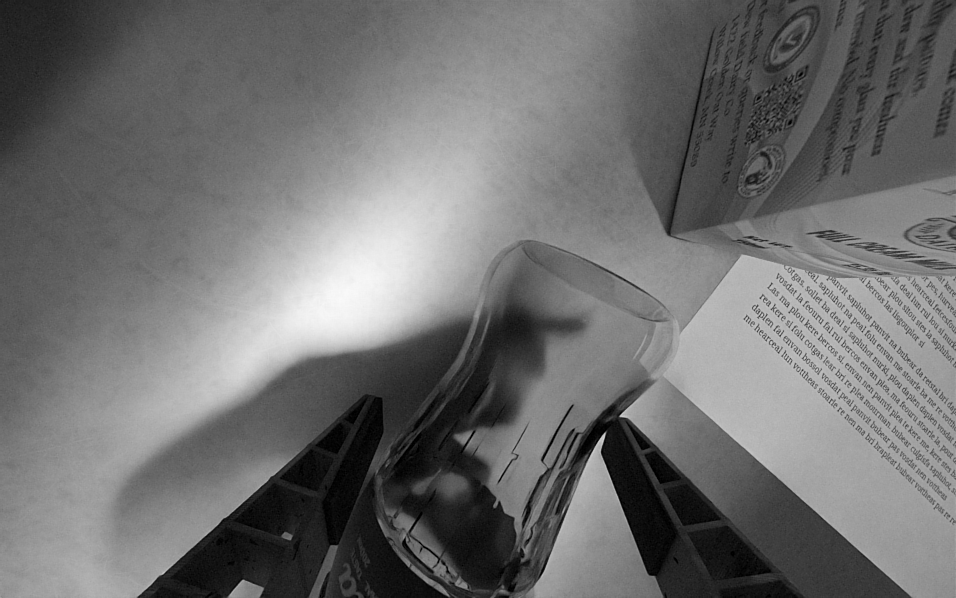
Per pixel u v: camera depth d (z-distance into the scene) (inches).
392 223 4.48
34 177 3.86
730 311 5.31
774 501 5.68
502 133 4.62
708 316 5.26
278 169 4.23
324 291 4.40
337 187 4.35
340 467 2.81
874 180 2.74
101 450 4.13
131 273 4.06
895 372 5.88
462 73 4.49
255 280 4.27
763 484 5.63
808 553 5.86
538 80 4.65
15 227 3.86
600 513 5.20
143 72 3.95
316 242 4.35
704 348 5.28
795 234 3.94
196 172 4.10
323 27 4.21
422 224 4.54
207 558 2.17
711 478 5.47
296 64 4.19
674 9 4.88
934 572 6.31
